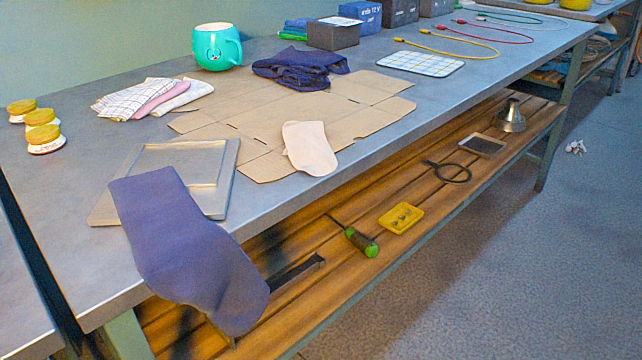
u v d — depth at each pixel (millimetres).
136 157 633
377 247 930
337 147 678
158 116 806
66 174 628
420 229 1020
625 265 1496
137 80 1002
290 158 640
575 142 2237
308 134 681
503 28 1412
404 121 765
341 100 849
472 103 885
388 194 1151
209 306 493
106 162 657
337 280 883
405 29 1394
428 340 1262
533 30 1392
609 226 1696
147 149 665
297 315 805
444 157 1322
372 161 679
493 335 1267
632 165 2118
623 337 1227
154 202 523
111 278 439
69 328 1242
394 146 712
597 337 1235
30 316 392
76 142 722
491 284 1450
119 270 450
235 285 542
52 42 931
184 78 931
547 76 1984
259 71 978
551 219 1751
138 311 814
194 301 466
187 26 1164
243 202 557
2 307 401
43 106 878
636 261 1510
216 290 496
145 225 491
